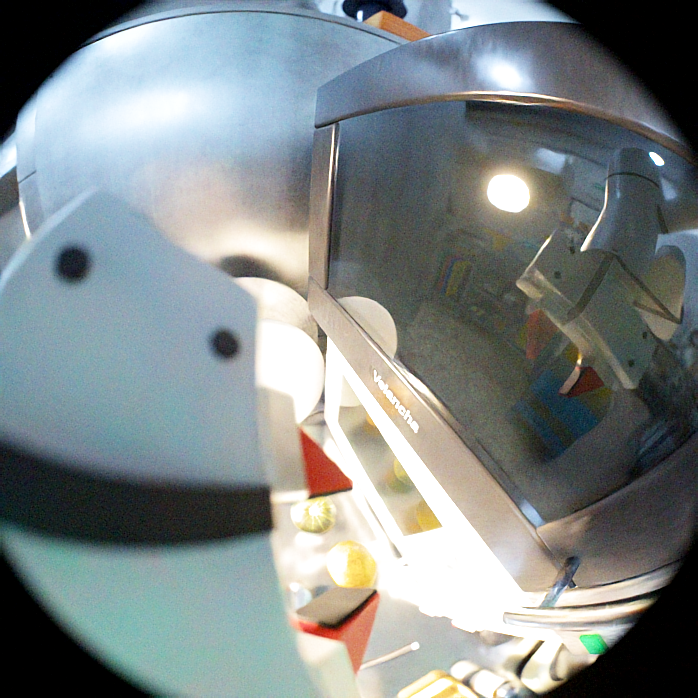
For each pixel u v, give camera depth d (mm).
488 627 100
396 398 172
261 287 367
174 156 217
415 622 191
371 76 82
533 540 74
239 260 389
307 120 269
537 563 68
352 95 103
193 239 321
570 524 55
